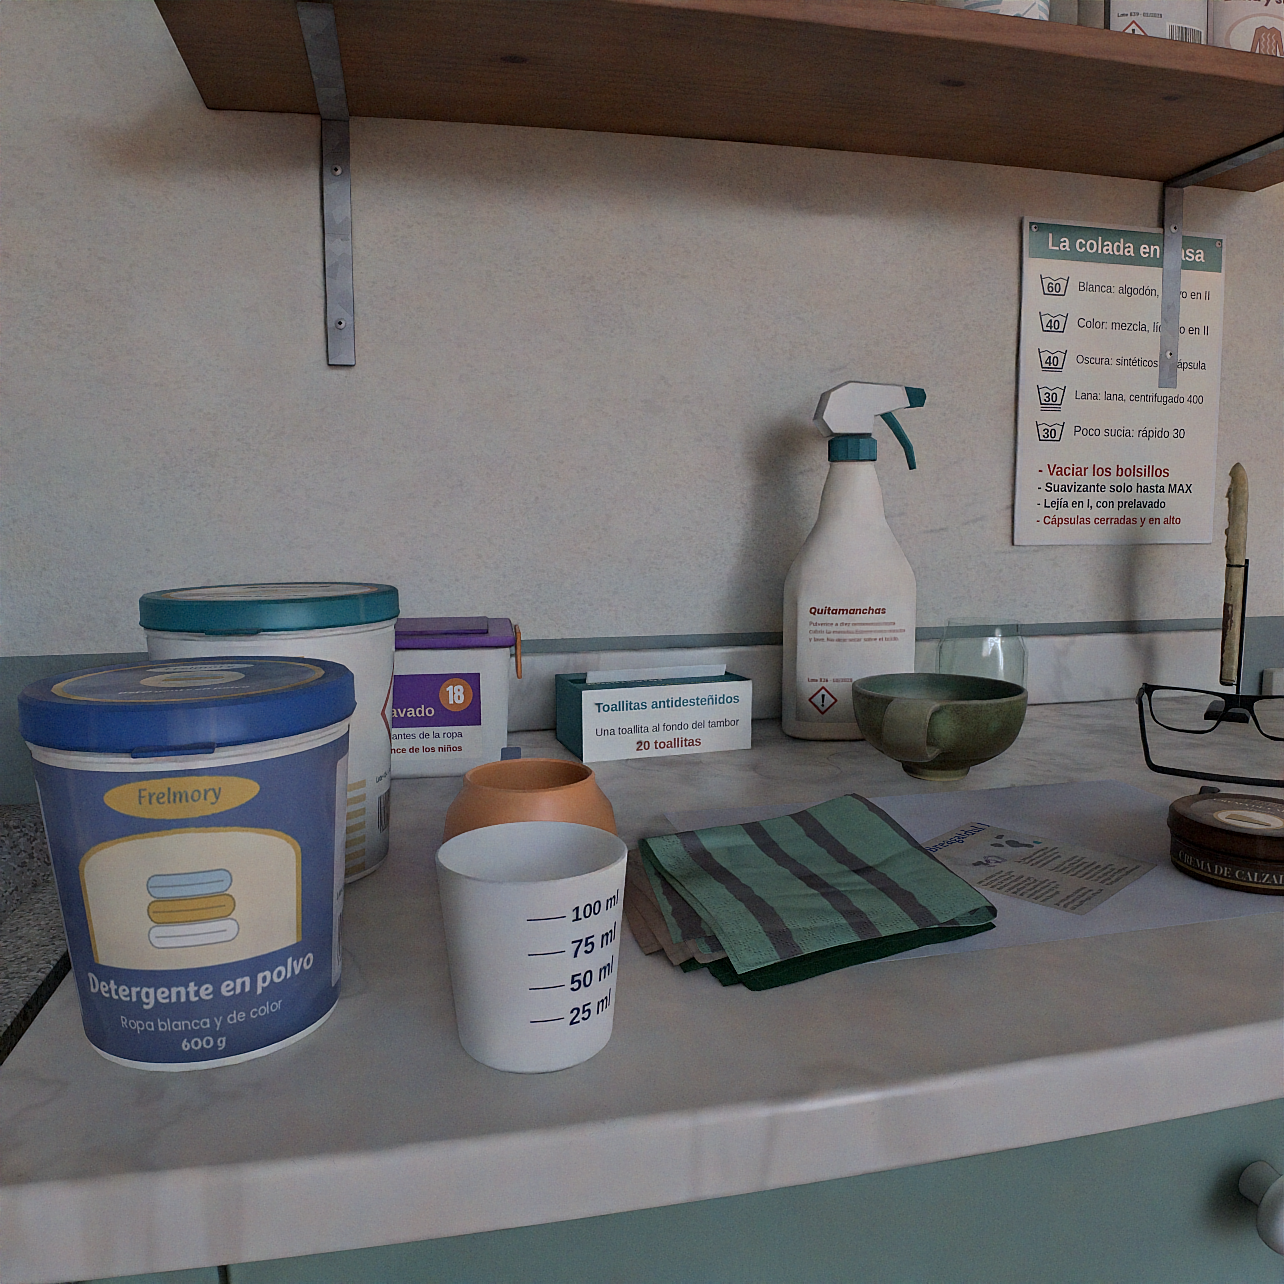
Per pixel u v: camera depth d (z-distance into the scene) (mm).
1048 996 360
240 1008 313
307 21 579
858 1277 349
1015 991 364
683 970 381
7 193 697
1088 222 870
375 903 452
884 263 841
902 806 593
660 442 820
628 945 408
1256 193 909
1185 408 913
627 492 820
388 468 778
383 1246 310
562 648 824
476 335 779
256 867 309
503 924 301
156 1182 261
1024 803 597
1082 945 402
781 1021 345
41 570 734
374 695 474
